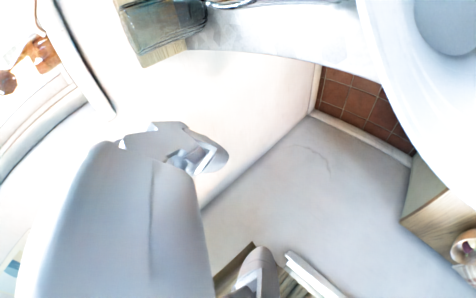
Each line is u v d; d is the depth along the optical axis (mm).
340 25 80
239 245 541
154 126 61
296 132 869
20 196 170
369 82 588
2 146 174
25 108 203
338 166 673
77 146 238
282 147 815
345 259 424
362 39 76
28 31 132
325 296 432
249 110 547
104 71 215
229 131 532
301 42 113
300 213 575
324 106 890
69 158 234
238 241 551
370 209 508
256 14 123
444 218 241
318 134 829
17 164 218
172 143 59
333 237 485
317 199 596
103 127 262
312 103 892
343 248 450
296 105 788
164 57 232
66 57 145
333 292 350
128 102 275
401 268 328
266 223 578
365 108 682
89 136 248
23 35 127
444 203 235
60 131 234
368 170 620
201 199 627
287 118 788
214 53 343
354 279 371
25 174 171
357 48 82
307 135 839
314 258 457
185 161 64
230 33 162
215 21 164
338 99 786
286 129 848
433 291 208
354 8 65
